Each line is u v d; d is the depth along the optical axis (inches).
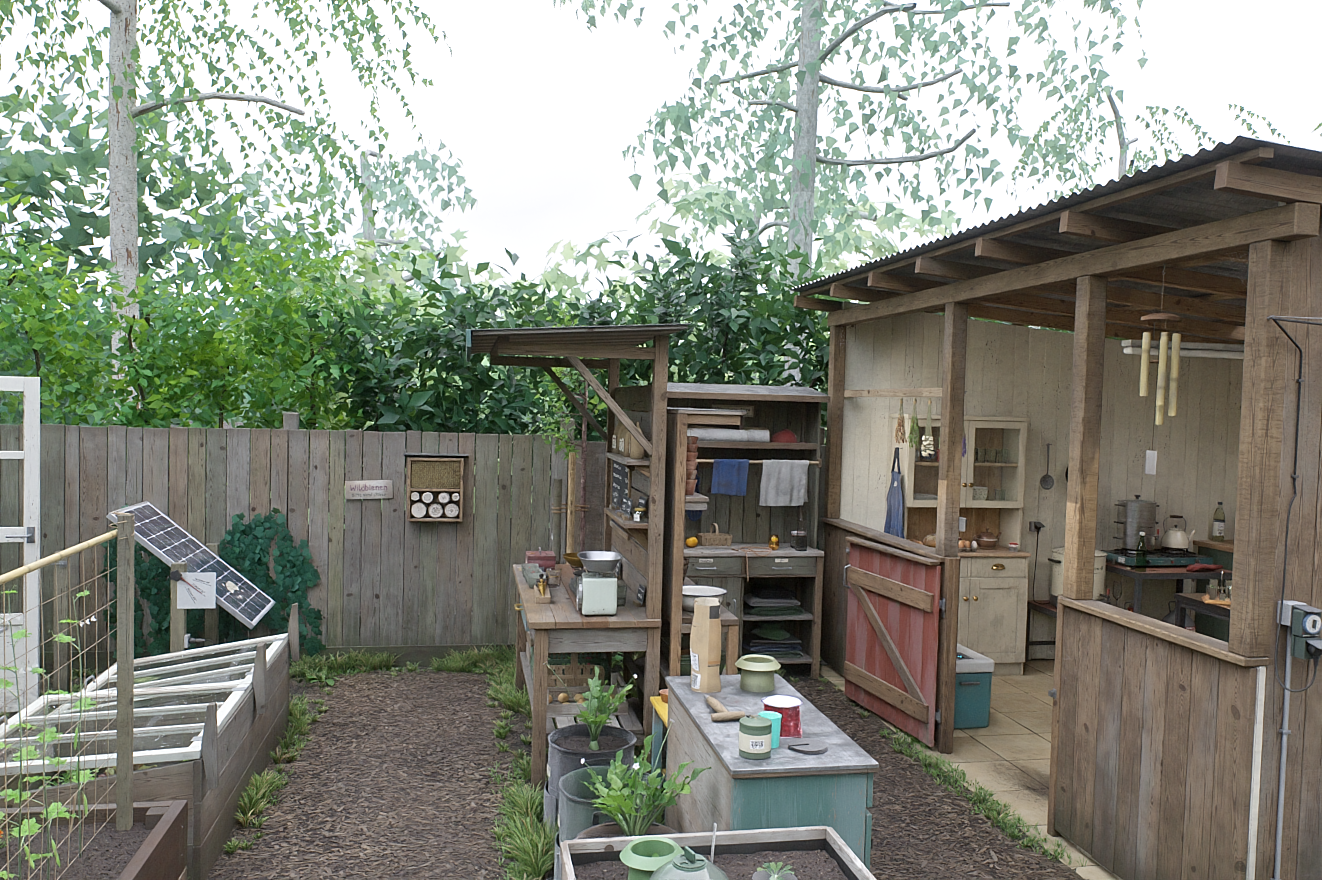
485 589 273.57
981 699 231.35
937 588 213.13
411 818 173.79
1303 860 133.75
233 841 160.82
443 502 267.15
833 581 278.69
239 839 163.75
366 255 548.78
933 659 213.94
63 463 252.00
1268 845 132.60
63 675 227.82
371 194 413.23
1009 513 287.69
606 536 240.49
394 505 267.76
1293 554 131.18
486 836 167.38
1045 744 222.14
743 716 138.21
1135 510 288.56
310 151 387.54
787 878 109.71
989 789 194.60
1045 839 171.84
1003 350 291.24
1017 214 166.63
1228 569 293.28
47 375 288.20
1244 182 122.46
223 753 159.63
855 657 246.87
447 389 313.81
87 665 254.55
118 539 127.63
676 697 150.90
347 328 293.74
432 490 266.19
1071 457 169.28
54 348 265.88
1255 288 130.41
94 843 125.34
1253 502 130.06
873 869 159.35
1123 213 157.84
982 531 291.86
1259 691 131.22
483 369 300.29
